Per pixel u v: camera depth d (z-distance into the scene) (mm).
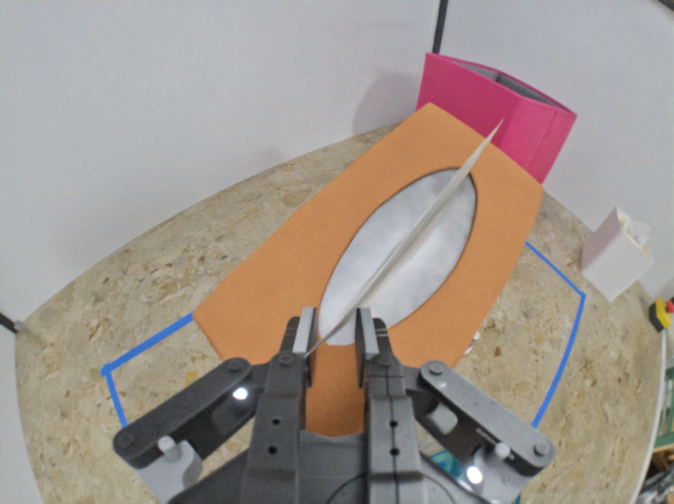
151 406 239
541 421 225
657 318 260
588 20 216
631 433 141
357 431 112
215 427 64
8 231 185
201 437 58
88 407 207
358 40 469
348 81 542
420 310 136
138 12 184
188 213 473
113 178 326
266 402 61
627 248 275
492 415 55
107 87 229
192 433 55
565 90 392
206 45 298
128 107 277
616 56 212
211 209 481
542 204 548
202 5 241
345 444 54
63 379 219
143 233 435
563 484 142
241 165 515
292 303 139
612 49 210
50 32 100
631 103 243
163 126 343
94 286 345
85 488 115
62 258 306
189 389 66
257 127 479
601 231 371
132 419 219
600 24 195
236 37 319
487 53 513
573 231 488
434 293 140
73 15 112
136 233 422
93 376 242
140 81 264
